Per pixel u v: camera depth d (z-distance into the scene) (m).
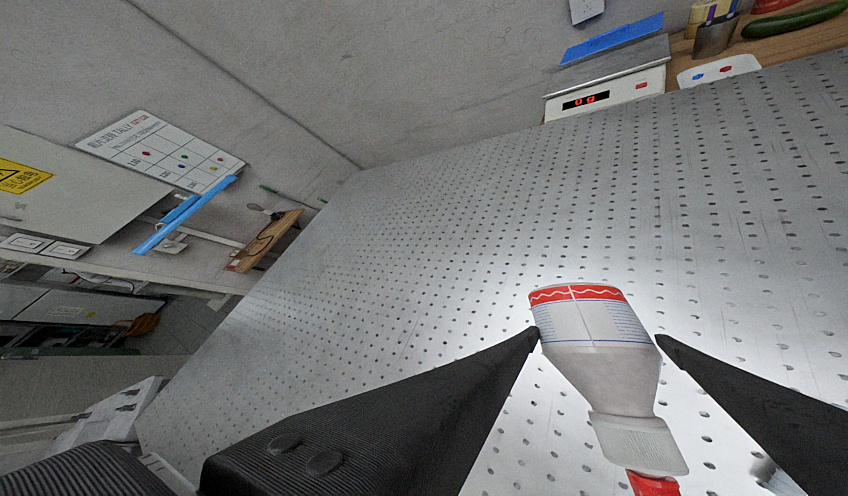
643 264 0.310
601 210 0.387
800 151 0.311
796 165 0.303
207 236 1.308
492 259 0.423
